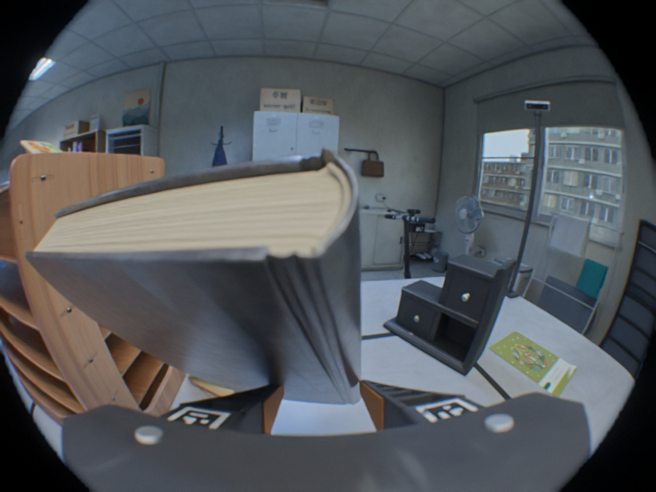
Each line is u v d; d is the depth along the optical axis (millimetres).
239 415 62
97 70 1588
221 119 2398
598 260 1056
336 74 2477
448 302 423
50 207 110
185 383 336
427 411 58
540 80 1319
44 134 1715
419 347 464
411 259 3417
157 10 1048
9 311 82
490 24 1151
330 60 2388
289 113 2140
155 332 76
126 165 213
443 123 2898
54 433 112
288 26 1675
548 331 476
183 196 59
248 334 58
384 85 2612
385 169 2948
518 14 854
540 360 376
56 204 117
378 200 3006
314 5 1383
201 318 54
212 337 65
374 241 2780
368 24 1595
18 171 66
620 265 842
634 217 692
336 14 1481
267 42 1953
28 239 87
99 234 54
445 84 2625
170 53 1841
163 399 265
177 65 2064
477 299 373
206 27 1519
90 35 880
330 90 2528
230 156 2550
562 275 1397
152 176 272
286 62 2329
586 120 982
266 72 2326
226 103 2352
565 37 734
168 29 1386
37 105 1374
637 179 603
